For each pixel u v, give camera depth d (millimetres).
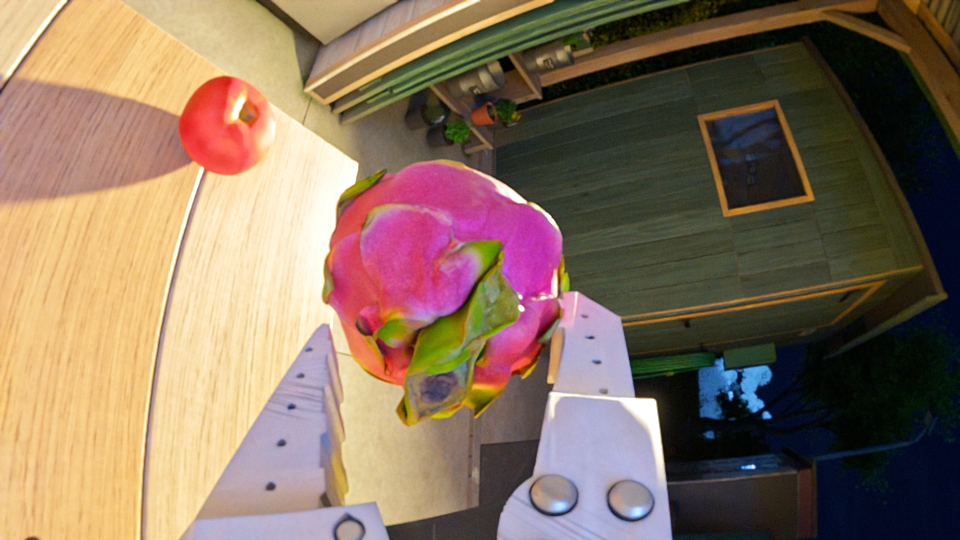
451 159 2182
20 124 135
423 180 110
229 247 255
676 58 2930
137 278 194
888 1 1331
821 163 1619
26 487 114
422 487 1540
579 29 1058
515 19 1111
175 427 196
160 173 214
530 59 2053
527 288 94
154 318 200
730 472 3304
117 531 146
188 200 231
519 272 94
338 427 87
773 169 3037
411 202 102
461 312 84
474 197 104
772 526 2635
